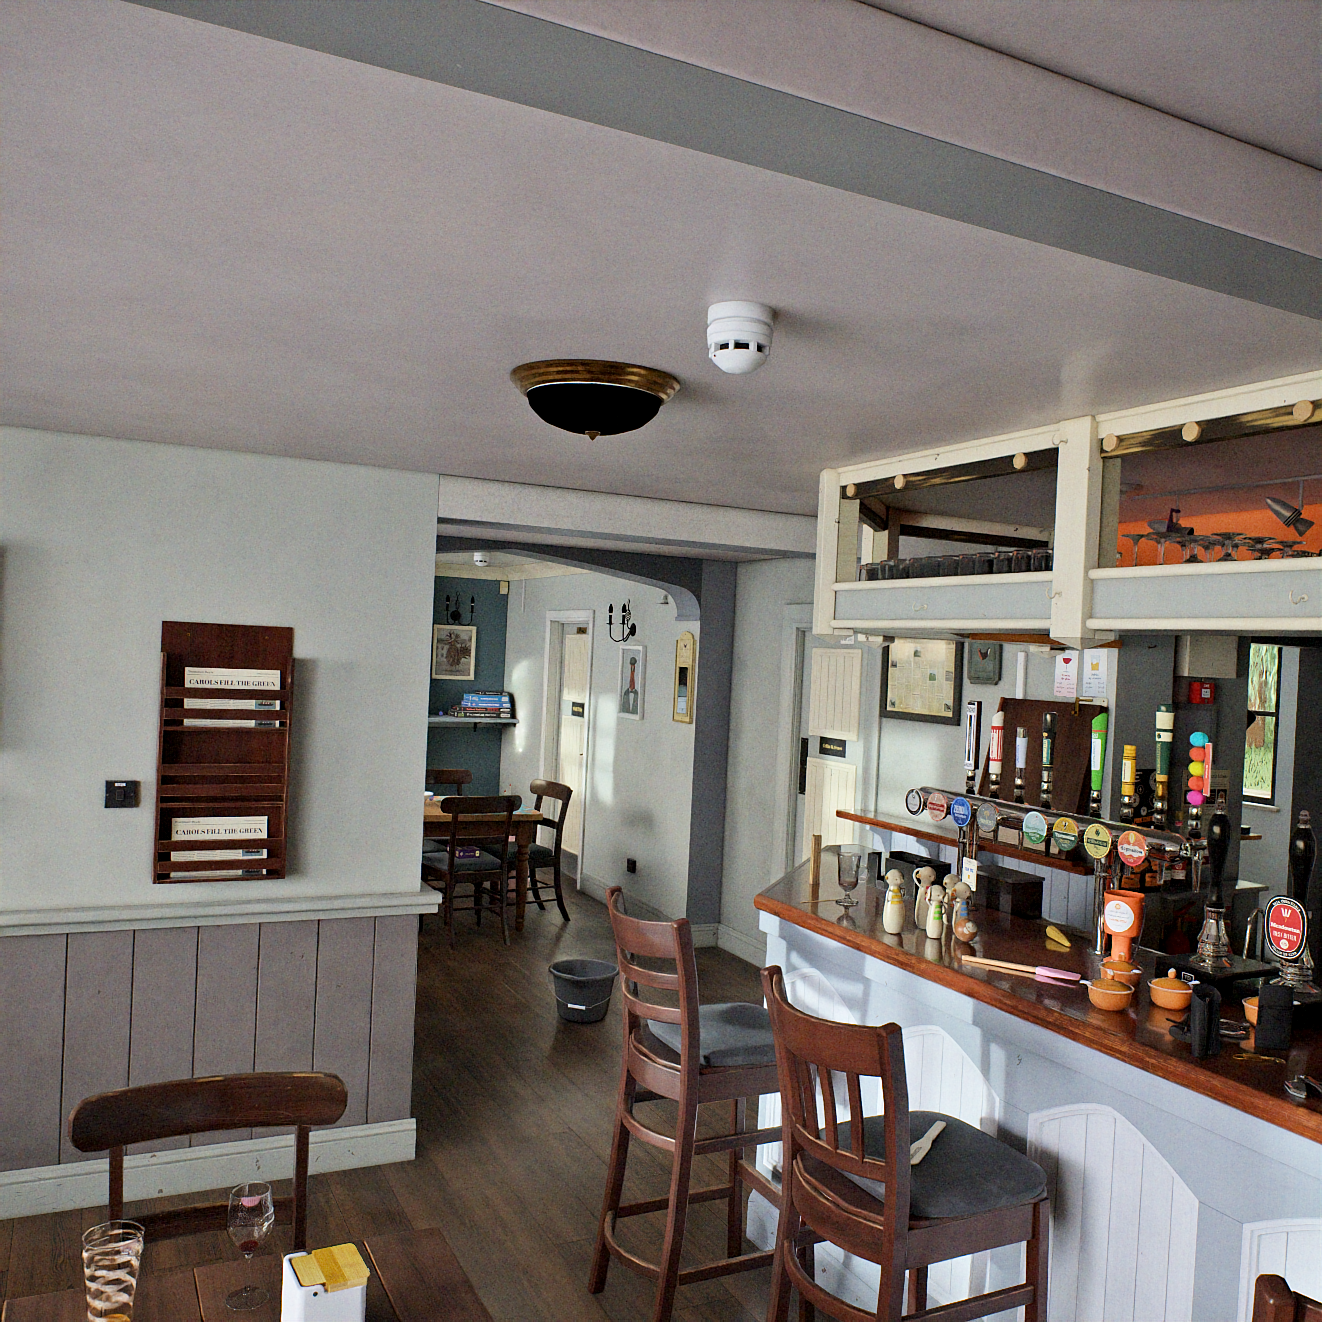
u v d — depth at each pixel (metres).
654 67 0.958
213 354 2.453
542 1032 5.468
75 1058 3.585
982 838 4.885
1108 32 1.051
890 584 3.287
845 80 1.015
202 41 1.144
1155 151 1.187
